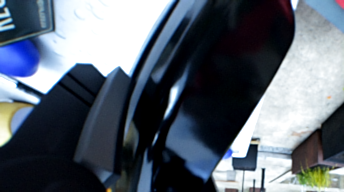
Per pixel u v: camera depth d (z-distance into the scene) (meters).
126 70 0.119
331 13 0.207
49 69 0.066
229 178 5.212
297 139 1.991
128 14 0.053
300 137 1.905
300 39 0.499
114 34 0.066
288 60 0.677
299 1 0.294
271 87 0.981
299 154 2.144
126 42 0.079
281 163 3.585
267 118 1.504
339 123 1.074
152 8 0.055
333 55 0.546
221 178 8.080
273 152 2.732
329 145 1.285
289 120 1.487
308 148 1.806
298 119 1.433
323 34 0.430
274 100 1.156
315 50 0.550
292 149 2.448
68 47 0.056
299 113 1.311
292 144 2.218
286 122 1.543
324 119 1.325
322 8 0.201
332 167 1.779
